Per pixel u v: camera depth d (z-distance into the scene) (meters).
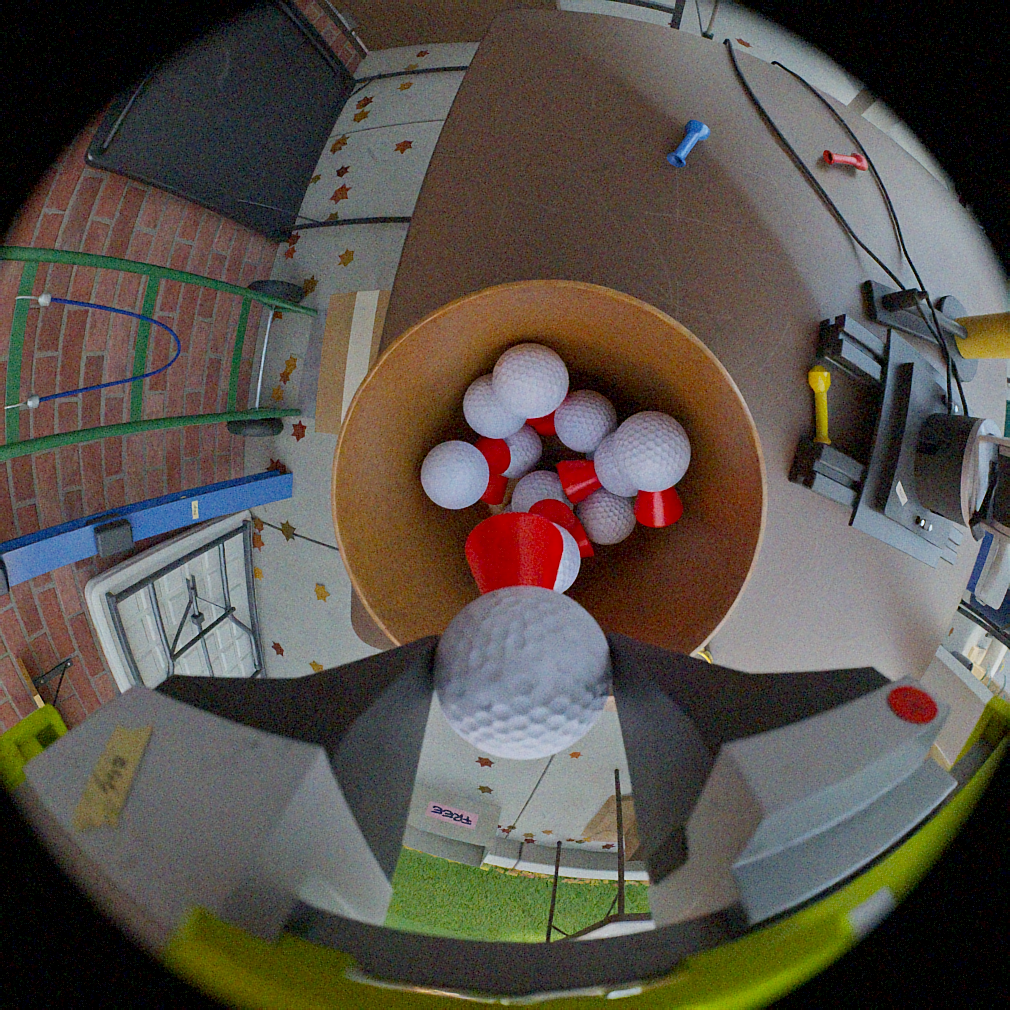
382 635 0.377
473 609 0.081
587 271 0.256
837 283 0.202
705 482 0.183
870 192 0.146
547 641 0.069
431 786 1.469
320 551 1.216
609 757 1.235
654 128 0.198
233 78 0.319
